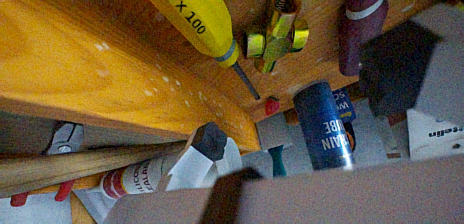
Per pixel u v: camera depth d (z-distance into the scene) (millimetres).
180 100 108
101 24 69
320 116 192
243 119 226
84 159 114
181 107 107
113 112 65
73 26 58
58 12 55
